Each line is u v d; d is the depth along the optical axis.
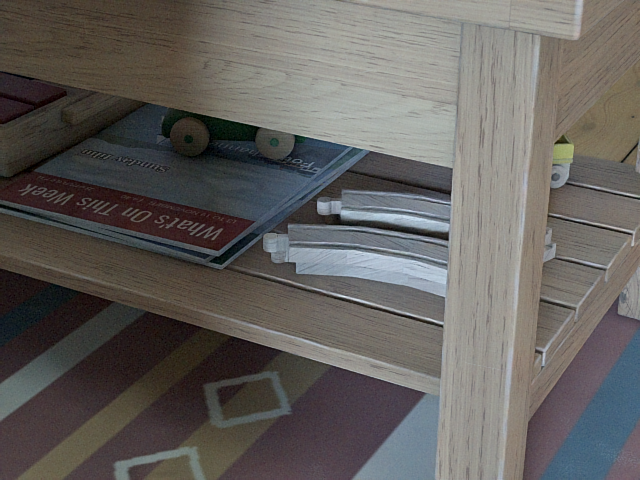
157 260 1.006
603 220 1.075
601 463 1.029
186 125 1.133
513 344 0.791
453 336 0.807
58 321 1.212
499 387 0.806
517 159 0.740
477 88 0.734
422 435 1.059
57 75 0.889
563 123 0.815
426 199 1.052
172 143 1.142
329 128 0.803
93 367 1.144
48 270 0.997
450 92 0.755
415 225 1.024
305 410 1.089
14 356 1.158
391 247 0.976
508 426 0.820
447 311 0.802
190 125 1.133
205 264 0.999
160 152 1.156
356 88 0.783
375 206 1.038
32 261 1.003
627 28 0.898
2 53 0.905
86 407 1.090
